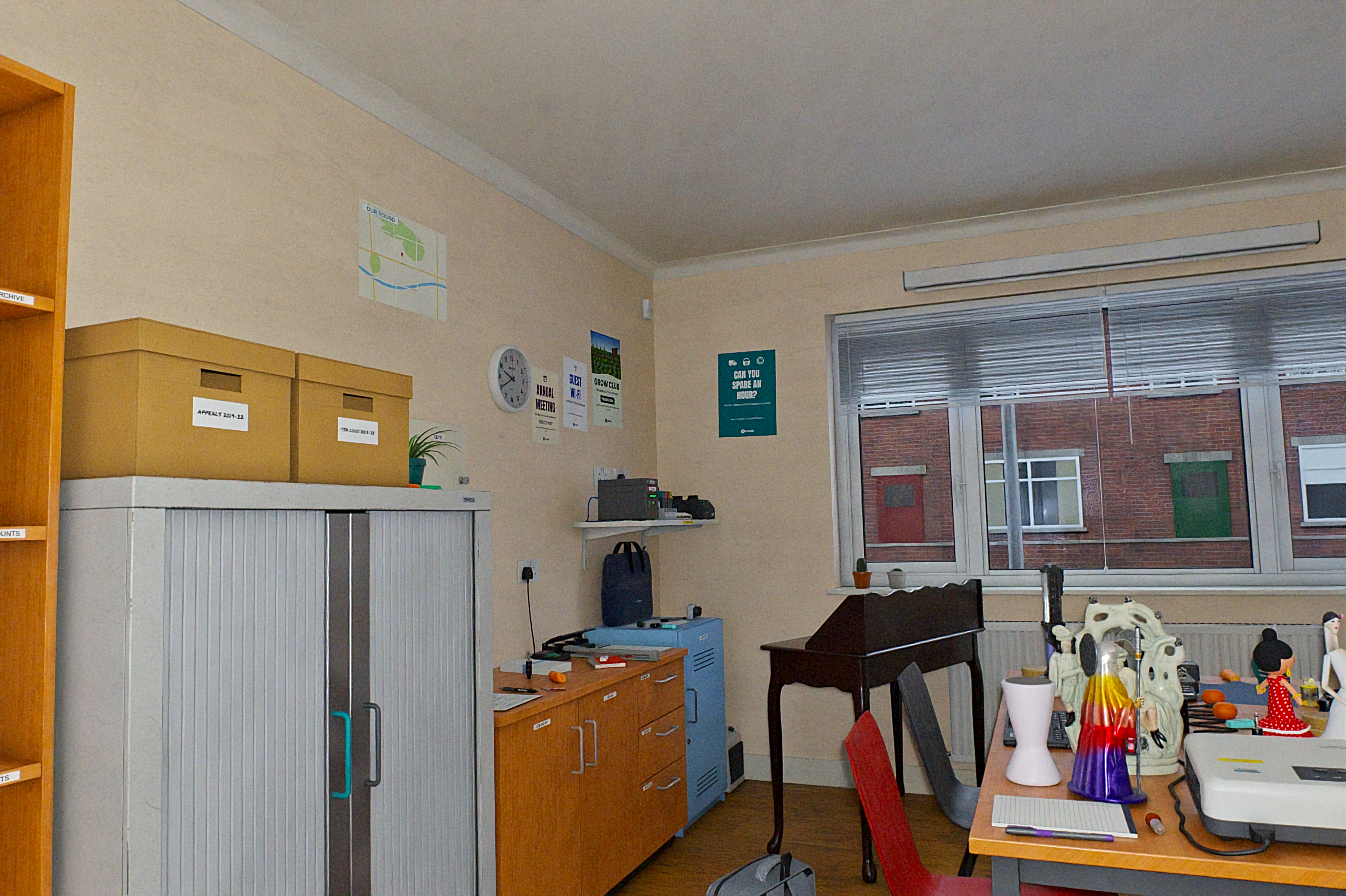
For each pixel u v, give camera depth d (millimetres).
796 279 4344
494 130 2987
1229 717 2064
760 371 4383
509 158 3219
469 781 2200
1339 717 1582
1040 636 3735
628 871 2936
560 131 3009
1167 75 2704
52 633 1415
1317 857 1233
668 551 4506
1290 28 2441
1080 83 2748
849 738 1739
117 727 1380
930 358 4109
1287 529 3618
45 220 1475
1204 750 1420
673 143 3129
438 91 2707
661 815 3203
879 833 1696
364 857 1842
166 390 1502
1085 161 3365
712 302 4505
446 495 2147
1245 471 3695
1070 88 2780
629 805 2971
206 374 1845
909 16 2361
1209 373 3680
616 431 4149
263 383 1700
